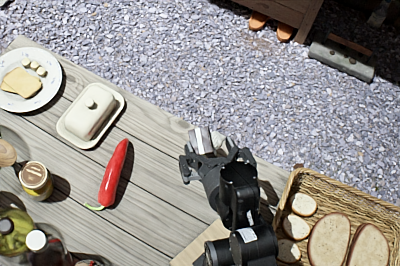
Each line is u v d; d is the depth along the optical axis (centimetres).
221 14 227.7
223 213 64.3
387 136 181.8
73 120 97.0
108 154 97.5
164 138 100.4
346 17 227.7
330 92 196.4
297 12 202.9
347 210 87.7
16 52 113.4
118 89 109.0
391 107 190.5
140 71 204.2
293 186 91.4
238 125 185.9
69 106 105.5
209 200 69.1
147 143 99.7
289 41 217.6
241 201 59.3
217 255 68.5
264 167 95.6
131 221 87.5
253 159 76.7
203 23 223.6
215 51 212.3
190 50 211.9
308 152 177.7
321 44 208.7
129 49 211.1
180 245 84.2
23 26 221.5
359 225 84.6
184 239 85.1
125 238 85.1
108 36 216.2
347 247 81.1
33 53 113.5
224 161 75.7
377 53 212.7
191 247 83.0
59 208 88.9
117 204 89.9
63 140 99.5
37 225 86.3
